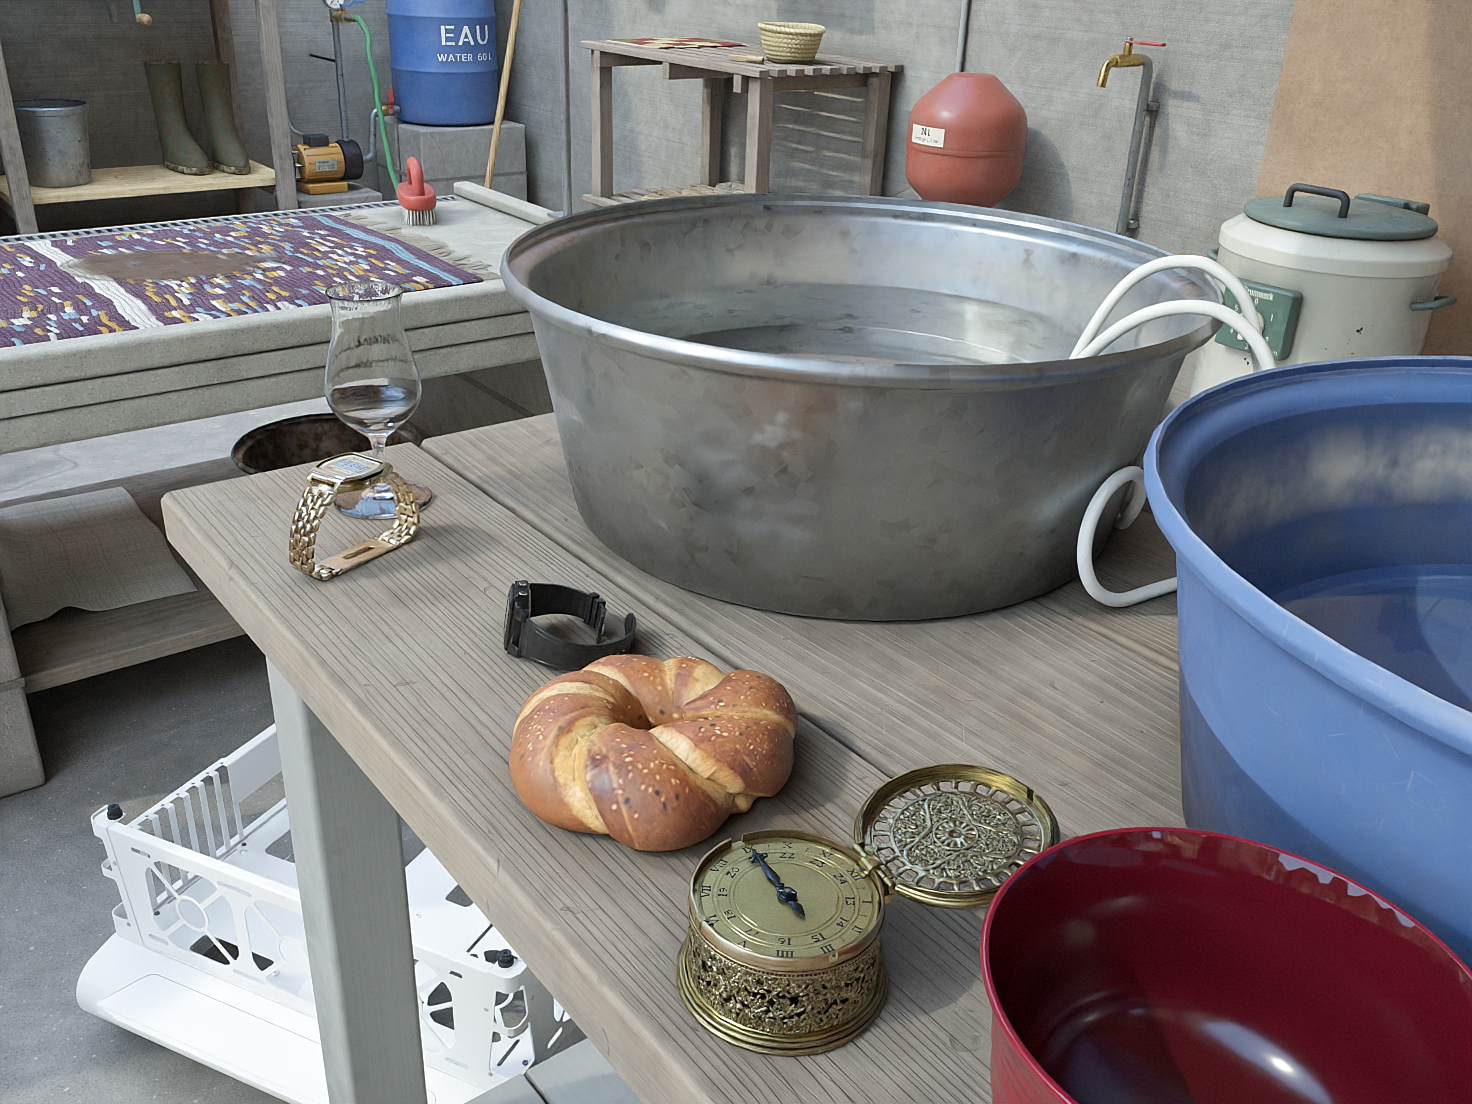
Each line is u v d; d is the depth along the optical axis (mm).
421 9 4448
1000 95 2863
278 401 1574
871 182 3409
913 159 2944
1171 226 2811
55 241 1980
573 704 481
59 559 1896
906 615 615
